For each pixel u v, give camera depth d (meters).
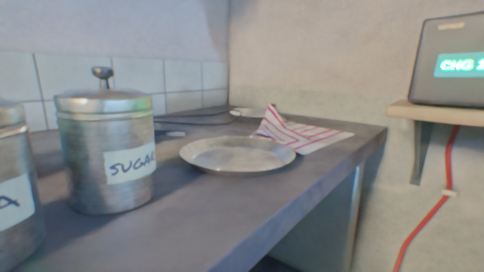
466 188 0.703
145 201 0.304
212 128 0.670
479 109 0.434
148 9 0.754
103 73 0.278
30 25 0.570
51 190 0.337
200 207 0.304
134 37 0.736
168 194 0.332
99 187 0.274
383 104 0.769
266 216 0.290
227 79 1.057
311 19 0.836
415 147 0.586
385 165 0.796
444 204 0.735
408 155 0.758
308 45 0.856
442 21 0.418
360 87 0.794
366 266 0.888
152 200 0.317
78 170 0.271
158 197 0.324
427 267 0.789
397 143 0.768
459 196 0.714
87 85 0.654
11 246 0.211
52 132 0.588
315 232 0.849
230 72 1.047
